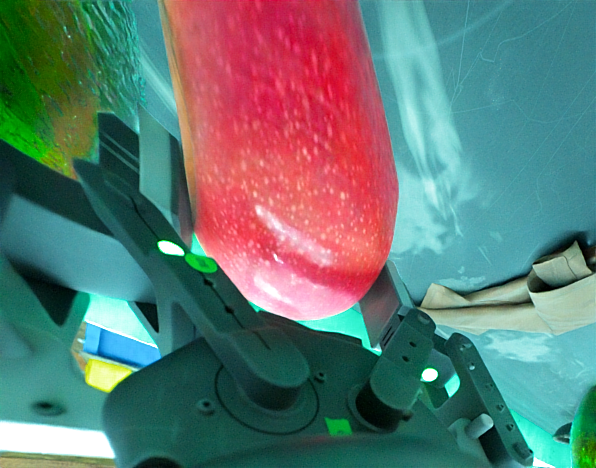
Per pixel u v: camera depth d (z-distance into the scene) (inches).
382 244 4.54
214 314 2.46
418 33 6.70
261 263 4.10
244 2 3.60
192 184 4.65
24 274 3.09
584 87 7.10
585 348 14.84
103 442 2.23
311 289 4.37
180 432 2.08
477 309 12.52
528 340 15.00
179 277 2.52
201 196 3.95
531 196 8.34
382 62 6.95
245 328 2.52
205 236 4.24
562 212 8.69
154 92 9.02
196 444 2.08
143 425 2.01
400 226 9.66
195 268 2.65
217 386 2.40
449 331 16.07
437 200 8.61
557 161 7.82
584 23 6.67
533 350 15.93
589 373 17.46
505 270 10.59
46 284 3.14
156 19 8.05
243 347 2.26
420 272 11.69
